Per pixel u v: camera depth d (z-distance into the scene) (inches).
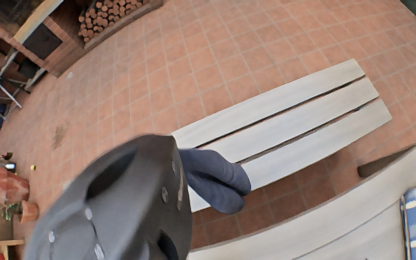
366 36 42.90
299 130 22.59
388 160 23.12
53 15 52.32
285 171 21.48
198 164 8.43
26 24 46.04
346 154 35.42
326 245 8.54
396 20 41.91
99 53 70.41
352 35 44.14
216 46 53.36
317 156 21.01
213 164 9.86
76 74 70.99
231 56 50.76
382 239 7.57
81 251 2.10
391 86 36.57
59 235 2.29
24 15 51.68
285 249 9.09
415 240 6.31
